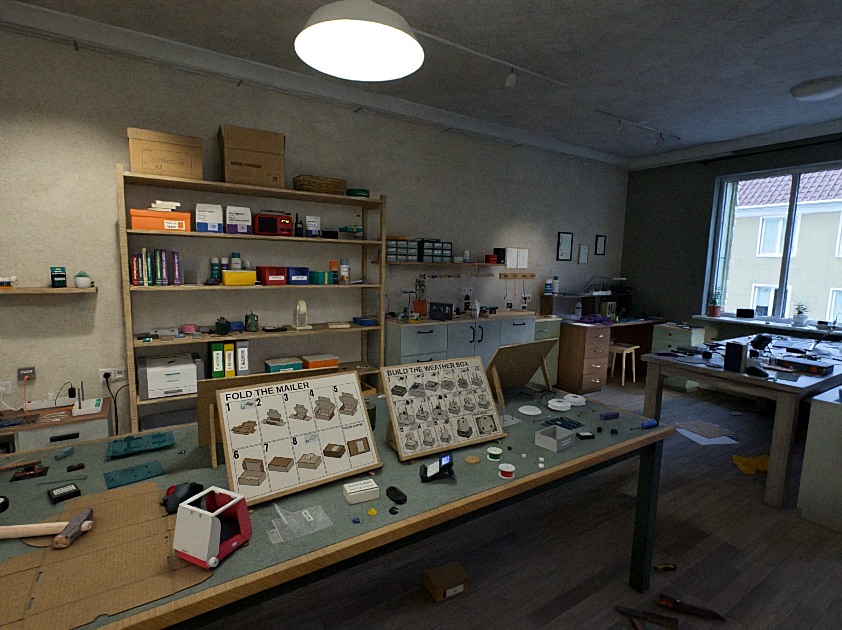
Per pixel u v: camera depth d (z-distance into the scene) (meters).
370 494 1.194
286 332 3.124
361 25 1.358
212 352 2.909
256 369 3.382
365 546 1.028
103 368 2.851
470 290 4.459
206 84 2.979
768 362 2.920
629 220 5.705
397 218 3.906
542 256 4.987
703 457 3.214
